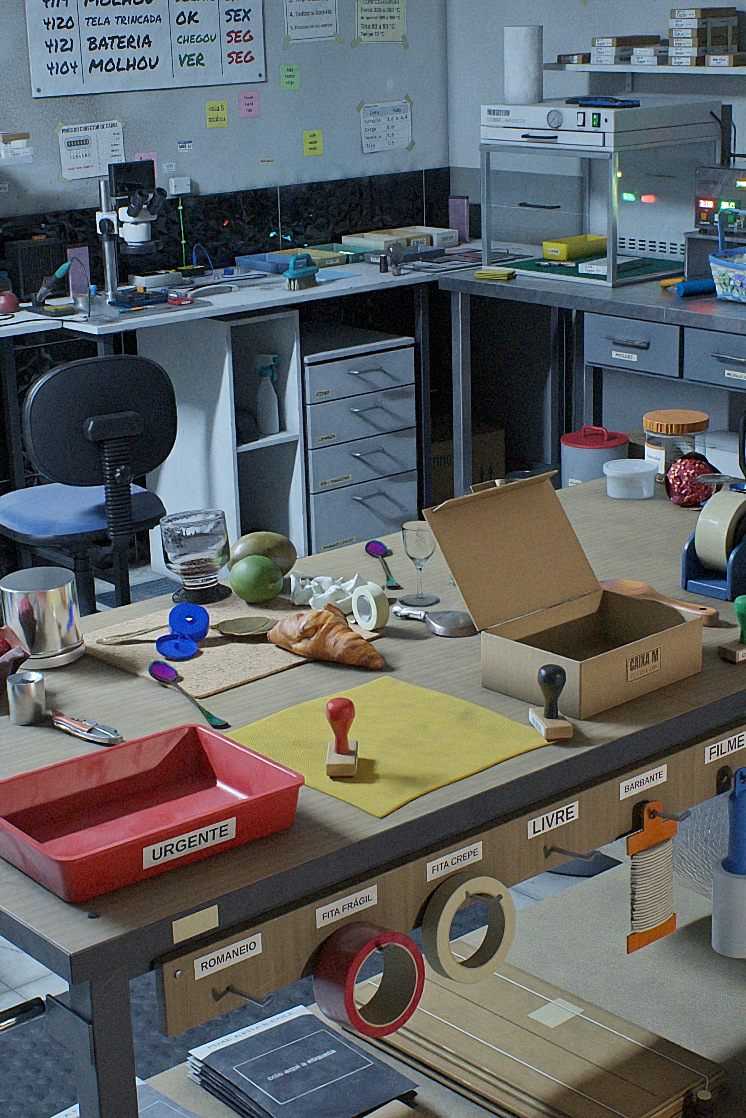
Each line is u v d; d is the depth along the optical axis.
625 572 2.541
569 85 5.767
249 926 1.734
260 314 5.194
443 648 2.274
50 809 1.836
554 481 5.704
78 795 1.854
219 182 5.667
